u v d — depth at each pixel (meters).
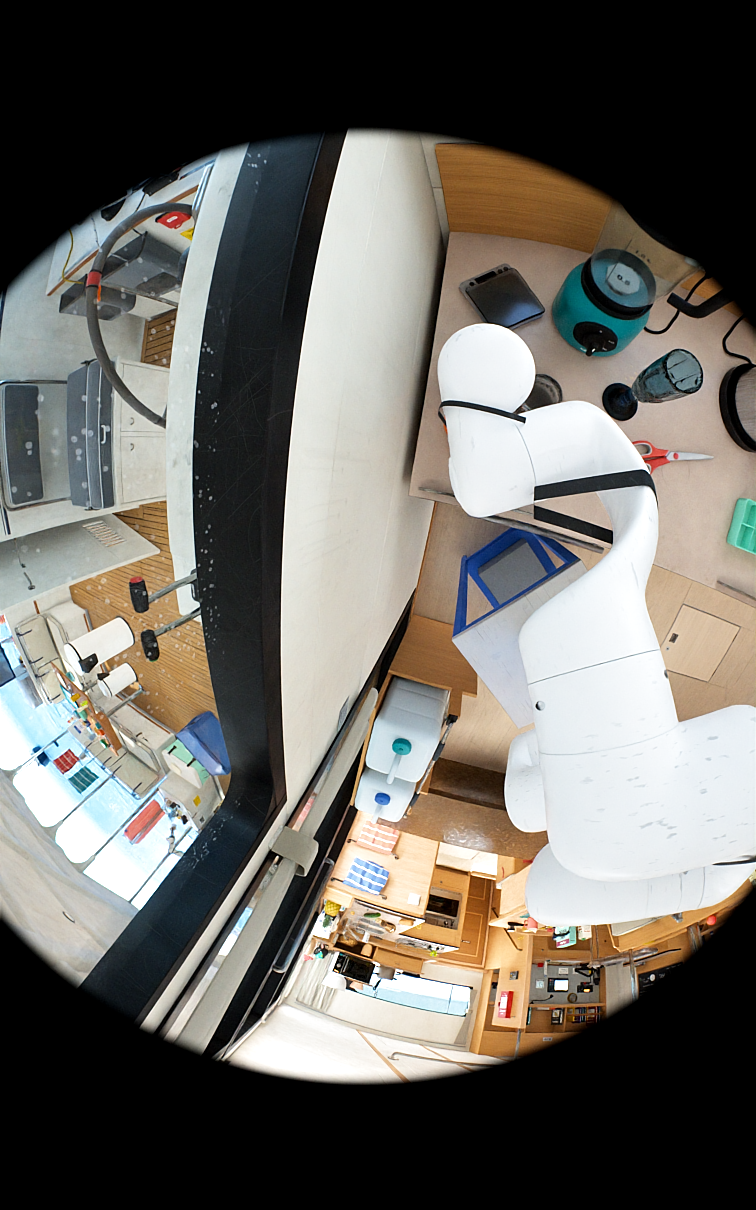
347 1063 0.620
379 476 0.423
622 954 1.377
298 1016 1.353
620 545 0.133
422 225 0.253
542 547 1.180
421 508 0.947
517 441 0.186
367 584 0.527
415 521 0.890
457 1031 1.446
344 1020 1.583
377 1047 1.030
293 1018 1.234
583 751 0.117
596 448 0.168
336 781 0.491
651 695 0.107
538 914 0.146
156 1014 0.117
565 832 0.114
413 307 0.337
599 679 0.120
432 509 1.310
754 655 0.991
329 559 0.332
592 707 0.119
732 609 0.995
